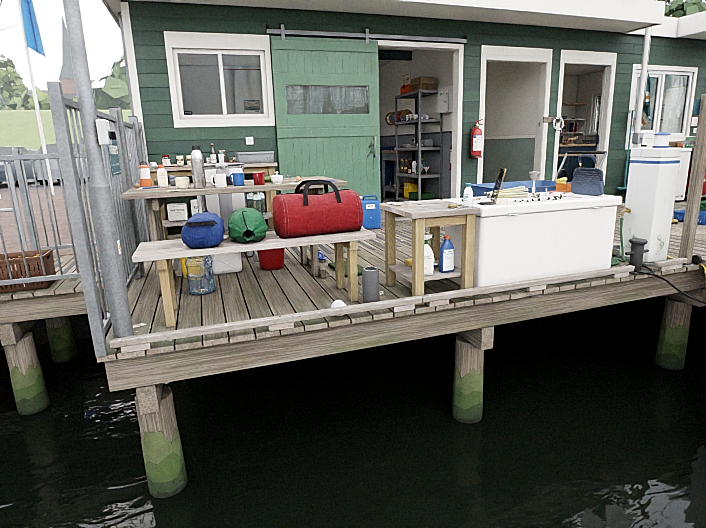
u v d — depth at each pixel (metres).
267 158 5.248
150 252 2.592
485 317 3.114
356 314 2.799
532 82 6.766
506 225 3.022
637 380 3.942
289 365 4.428
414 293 2.911
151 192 2.989
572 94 11.145
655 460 2.947
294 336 2.693
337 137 5.599
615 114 6.959
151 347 2.409
